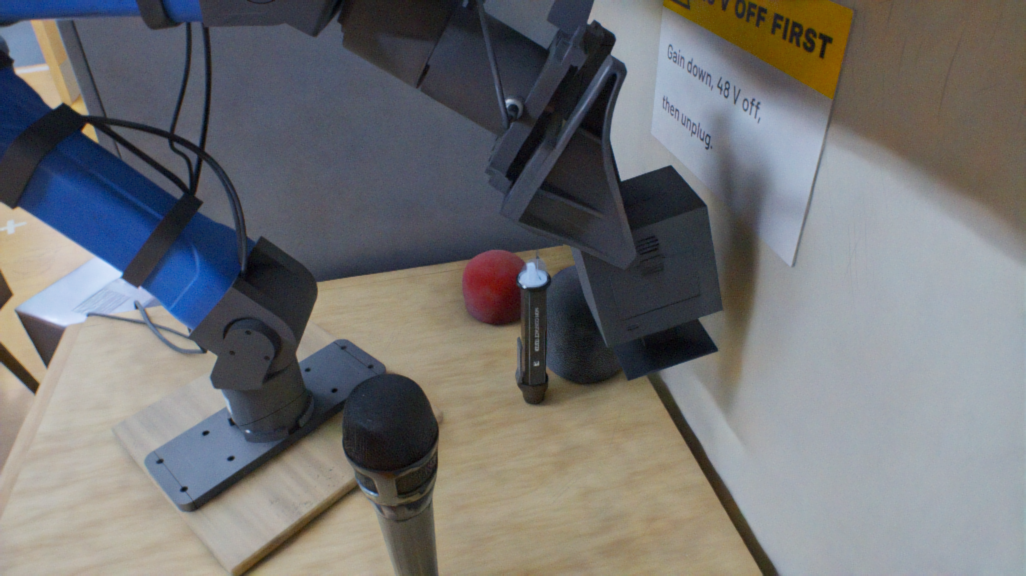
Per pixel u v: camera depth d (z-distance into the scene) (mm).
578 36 351
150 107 623
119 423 564
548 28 671
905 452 329
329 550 475
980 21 250
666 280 418
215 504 495
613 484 517
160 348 661
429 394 602
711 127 466
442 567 463
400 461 336
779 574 469
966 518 295
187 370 633
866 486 362
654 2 525
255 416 519
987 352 272
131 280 449
